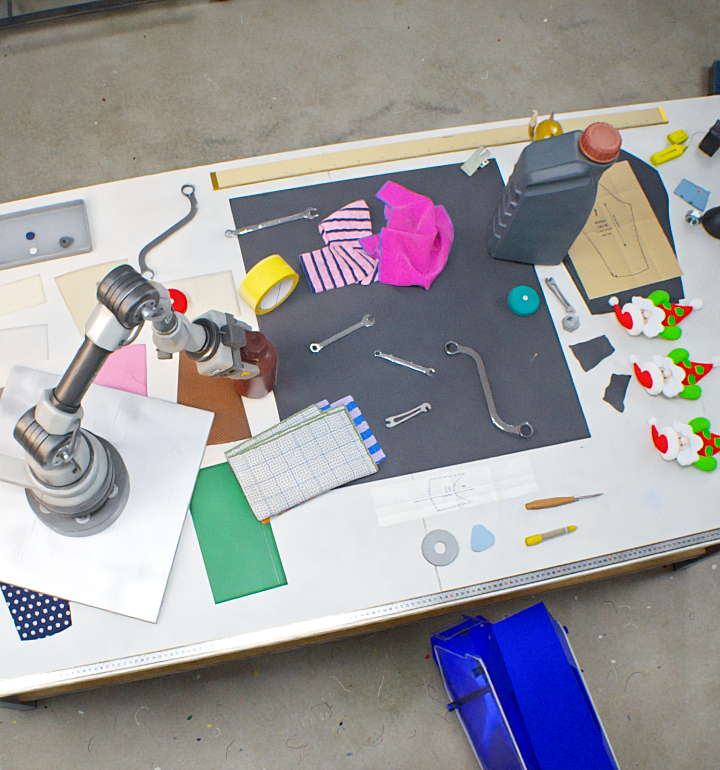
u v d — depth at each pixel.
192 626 1.528
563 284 1.712
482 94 2.920
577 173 1.423
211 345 1.409
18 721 2.350
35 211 1.743
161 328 1.316
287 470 1.583
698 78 2.955
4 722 2.349
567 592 2.447
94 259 1.725
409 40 2.984
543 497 1.591
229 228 1.744
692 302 1.682
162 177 1.778
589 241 1.736
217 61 2.954
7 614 1.533
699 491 1.594
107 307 1.171
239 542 1.569
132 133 2.869
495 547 1.566
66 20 3.010
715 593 2.443
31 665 1.508
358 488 1.596
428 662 2.395
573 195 1.480
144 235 1.740
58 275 1.715
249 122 2.880
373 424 1.629
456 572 1.554
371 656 2.400
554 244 1.635
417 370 1.658
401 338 1.677
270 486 1.576
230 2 3.031
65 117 2.889
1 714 2.355
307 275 1.707
